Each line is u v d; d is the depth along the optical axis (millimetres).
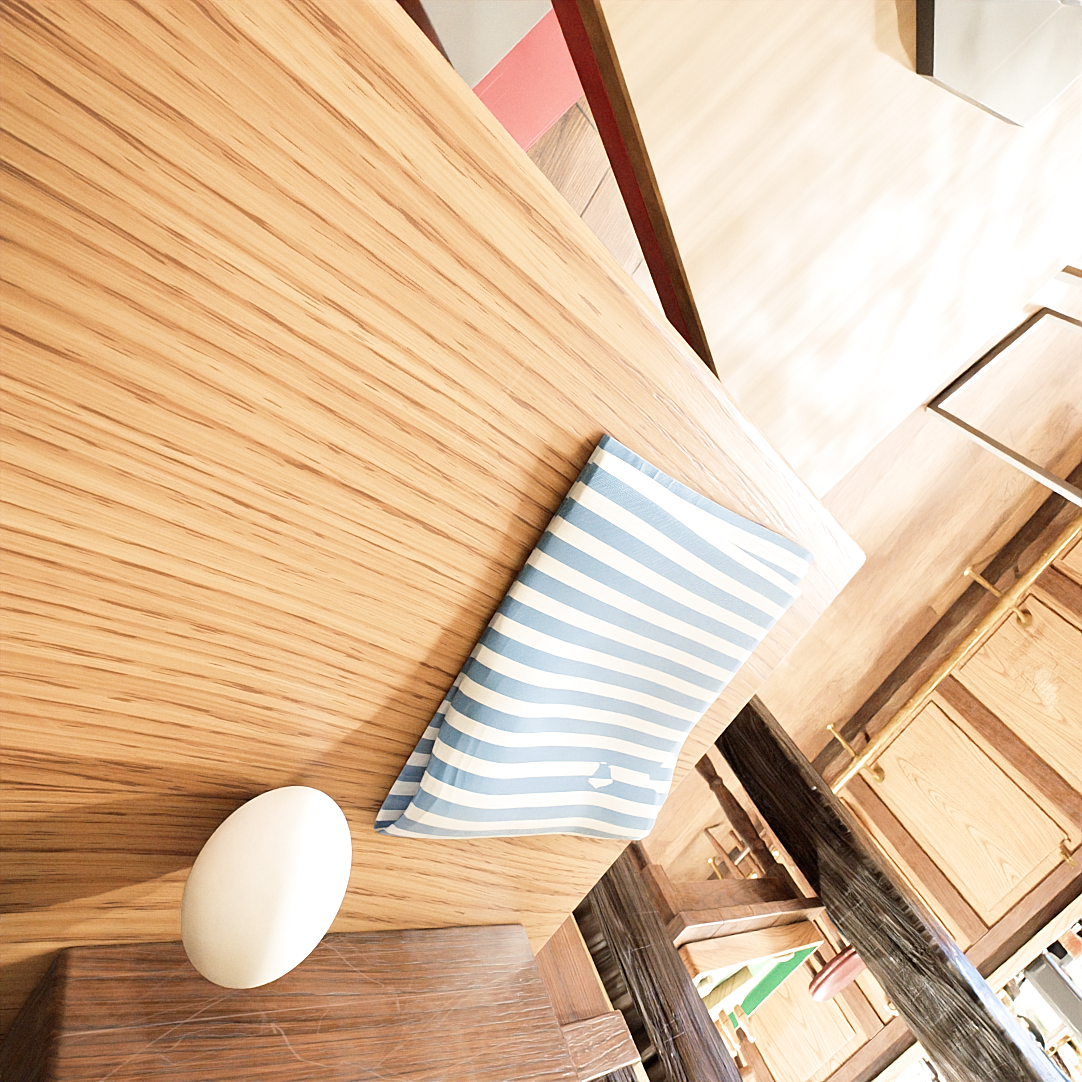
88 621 143
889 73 261
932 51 255
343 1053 230
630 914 774
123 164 105
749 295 289
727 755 2004
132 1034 190
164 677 161
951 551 2683
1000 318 398
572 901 369
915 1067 2850
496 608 205
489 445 170
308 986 238
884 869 1681
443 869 278
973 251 350
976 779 2792
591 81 234
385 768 222
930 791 2898
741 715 2007
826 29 237
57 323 112
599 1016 619
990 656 2879
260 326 128
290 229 121
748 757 1955
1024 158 329
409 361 147
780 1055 3028
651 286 1251
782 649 323
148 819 183
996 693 2826
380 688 200
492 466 174
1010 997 2731
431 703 215
